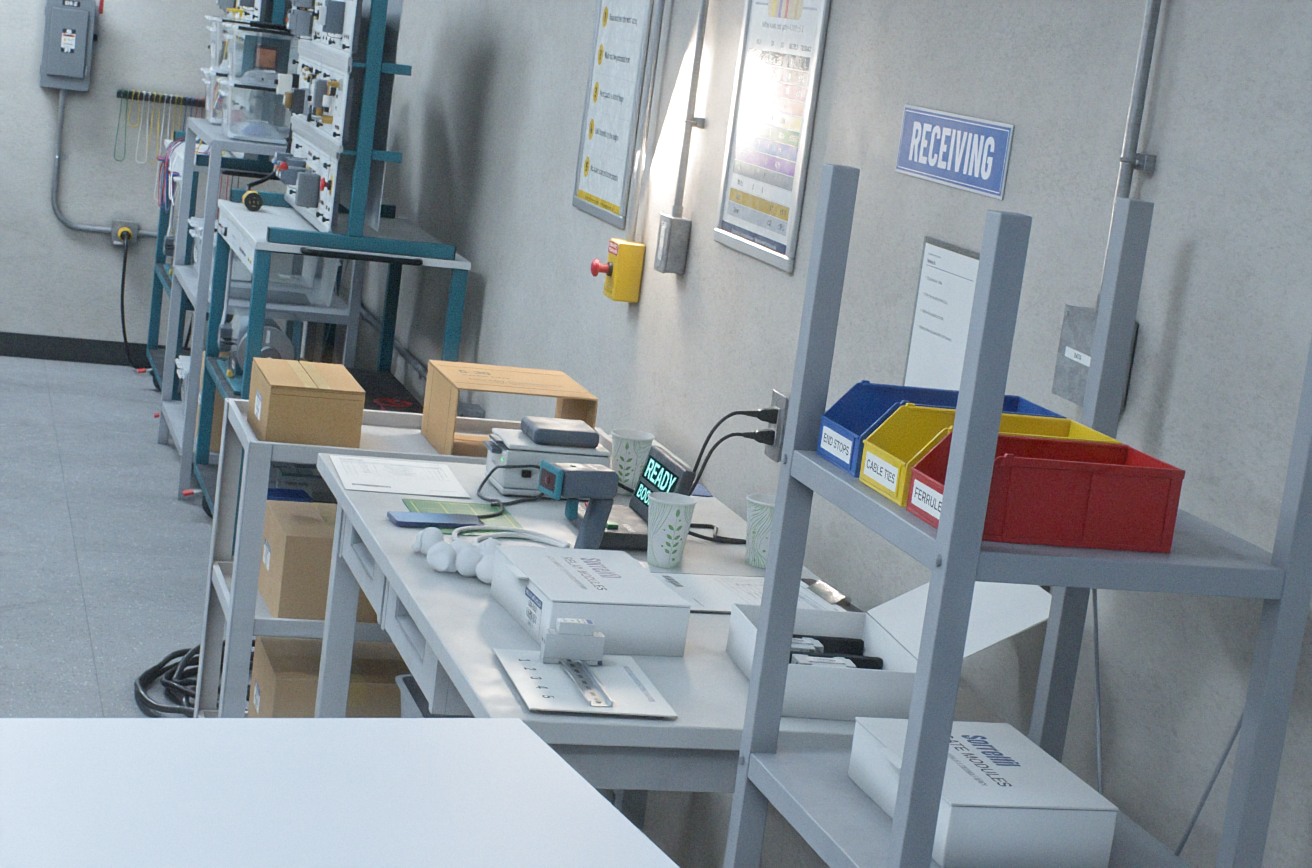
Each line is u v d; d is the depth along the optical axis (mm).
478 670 3119
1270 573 2509
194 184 8649
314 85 6758
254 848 1922
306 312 7858
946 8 3759
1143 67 3061
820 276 2819
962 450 2384
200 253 7748
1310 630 2646
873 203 3994
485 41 7044
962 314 3601
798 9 4406
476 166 7034
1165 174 3041
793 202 4337
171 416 8414
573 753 3002
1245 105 2865
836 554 4035
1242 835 2563
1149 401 3036
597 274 5280
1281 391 2740
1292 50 2773
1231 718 2790
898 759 2716
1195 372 2931
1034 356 3364
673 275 5056
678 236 4958
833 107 4210
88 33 9803
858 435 2854
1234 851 2567
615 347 5446
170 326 8634
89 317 10142
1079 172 3273
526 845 2010
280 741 2195
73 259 10076
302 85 7377
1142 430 3048
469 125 7173
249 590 4508
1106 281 2950
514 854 1985
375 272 8542
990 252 2355
